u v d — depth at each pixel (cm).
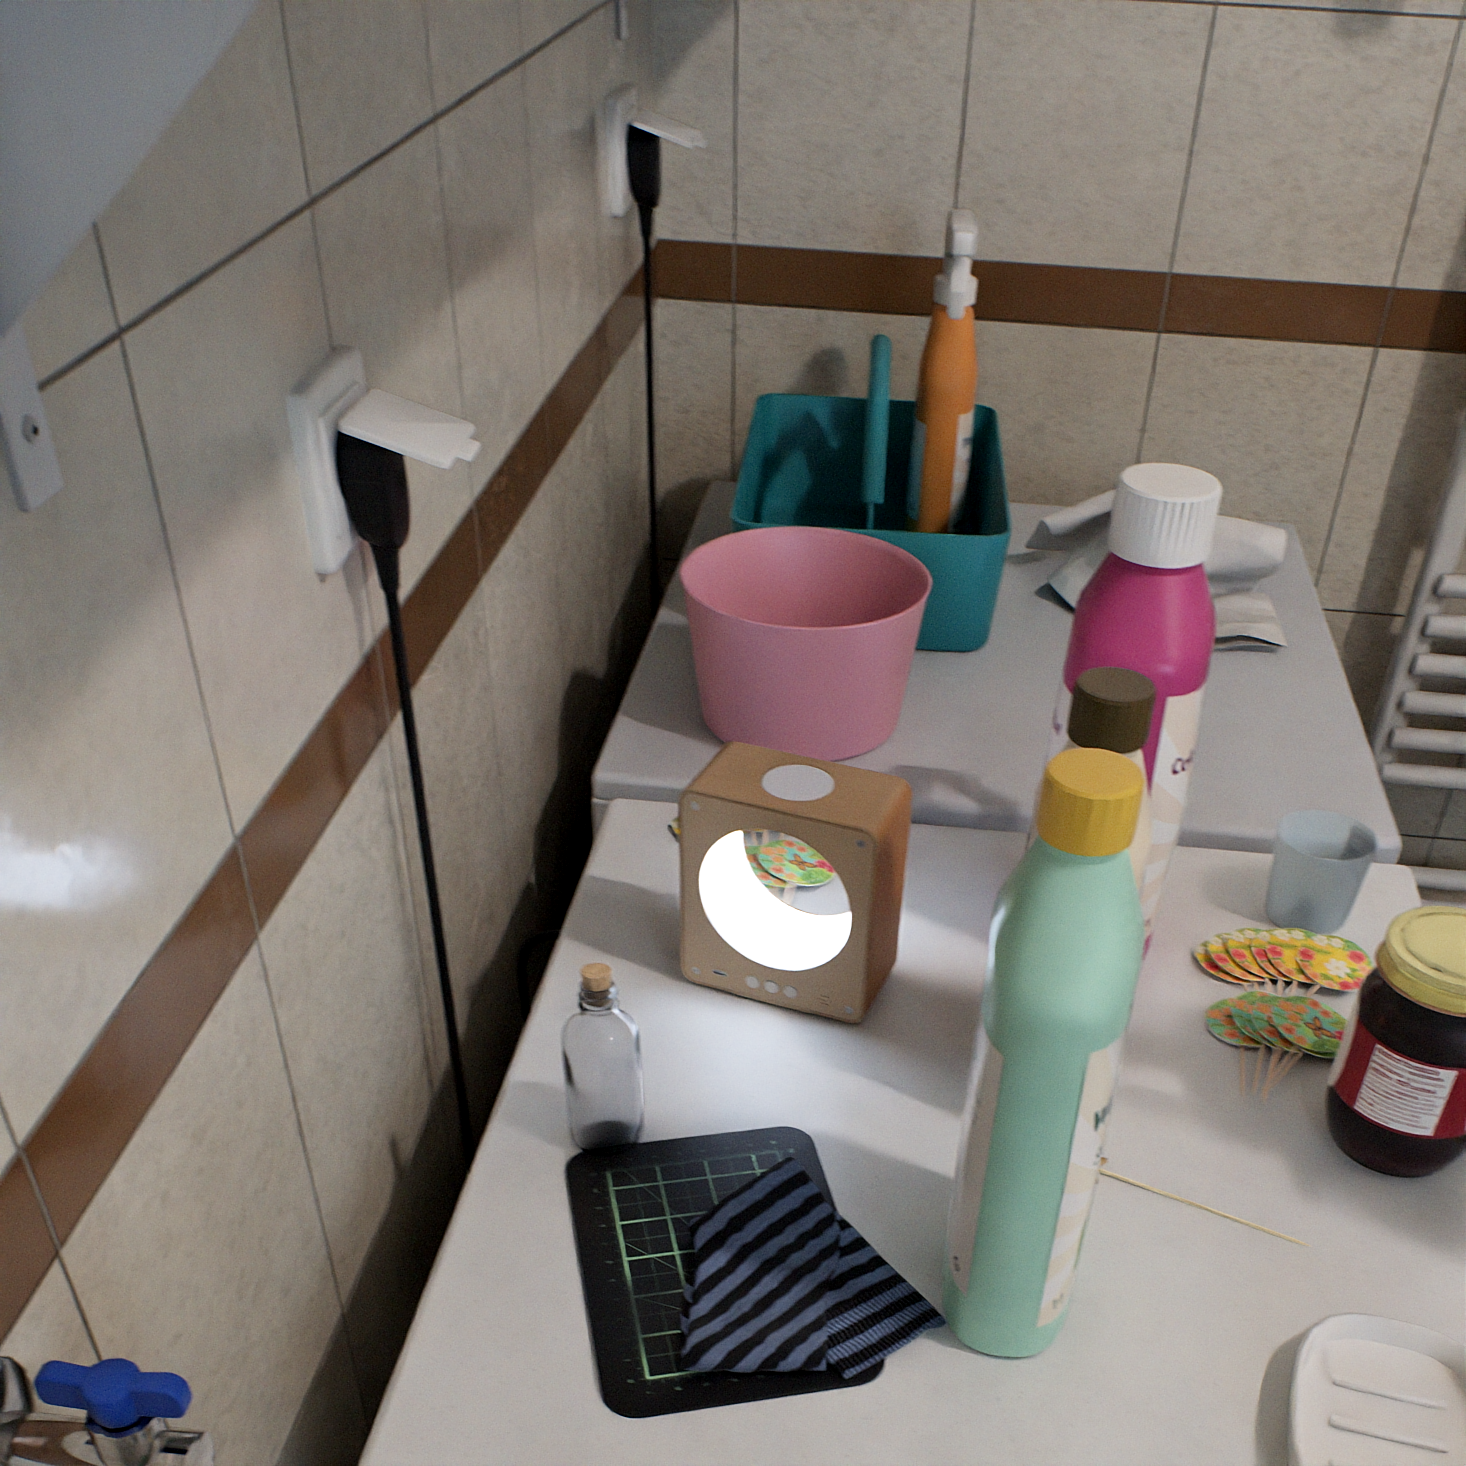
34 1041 54.2
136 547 57.9
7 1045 52.6
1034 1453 70.7
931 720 122.0
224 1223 71.5
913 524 144.4
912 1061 91.0
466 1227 79.9
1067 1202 67.9
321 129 70.6
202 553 63.1
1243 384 151.3
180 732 62.7
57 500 52.4
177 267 58.9
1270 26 133.0
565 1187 82.3
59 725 53.9
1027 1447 71.0
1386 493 156.5
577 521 127.1
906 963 98.1
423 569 90.3
